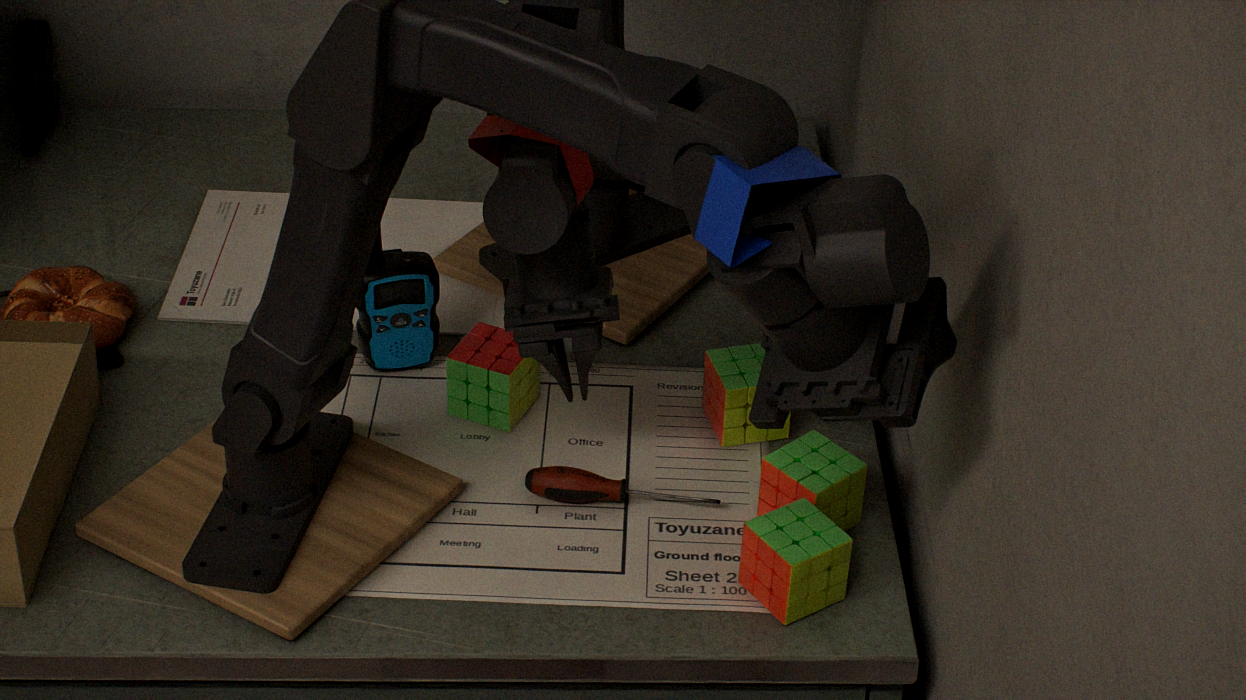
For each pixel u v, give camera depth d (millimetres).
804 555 1504
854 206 1205
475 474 1657
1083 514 1115
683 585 1558
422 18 1271
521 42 1263
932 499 1552
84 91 2128
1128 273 1034
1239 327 867
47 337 1659
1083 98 1126
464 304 1844
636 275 1868
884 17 1802
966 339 1433
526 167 1414
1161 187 980
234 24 2092
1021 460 1262
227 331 1804
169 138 2067
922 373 1327
